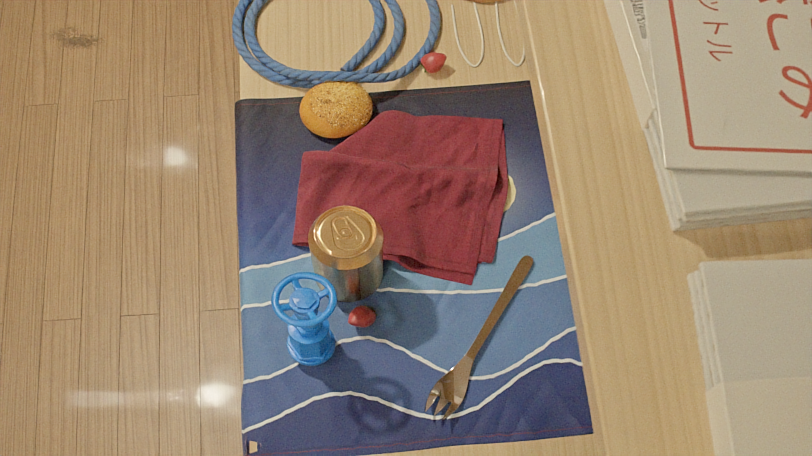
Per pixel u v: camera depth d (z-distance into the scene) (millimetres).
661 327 426
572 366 909
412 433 877
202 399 1767
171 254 1894
